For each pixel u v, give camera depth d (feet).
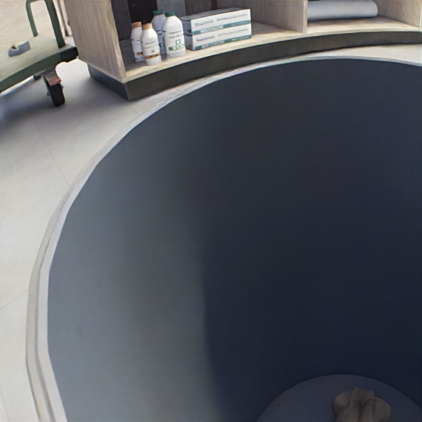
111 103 3.600
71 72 4.564
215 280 1.010
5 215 2.710
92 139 3.179
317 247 1.203
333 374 1.944
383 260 1.279
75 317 0.443
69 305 0.432
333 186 1.014
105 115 3.439
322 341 1.681
